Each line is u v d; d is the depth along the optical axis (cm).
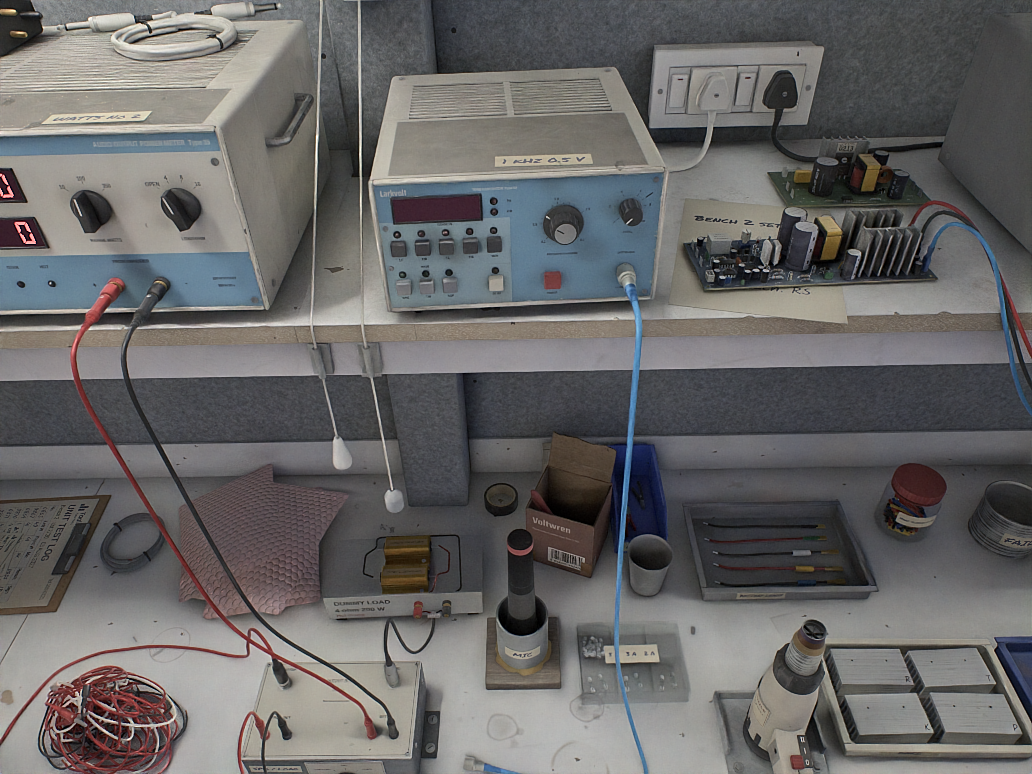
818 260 69.4
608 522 117.3
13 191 57.4
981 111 75.6
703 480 127.8
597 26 84.8
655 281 63.1
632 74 88.1
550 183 57.2
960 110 79.4
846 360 67.8
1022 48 69.2
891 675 96.6
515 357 67.7
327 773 88.5
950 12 83.7
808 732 94.4
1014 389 118.7
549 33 85.3
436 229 59.2
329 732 88.8
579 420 123.3
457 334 65.4
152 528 122.8
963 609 107.5
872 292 66.5
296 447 126.7
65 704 89.8
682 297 66.5
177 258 61.1
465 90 71.3
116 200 57.9
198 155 55.5
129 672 99.5
